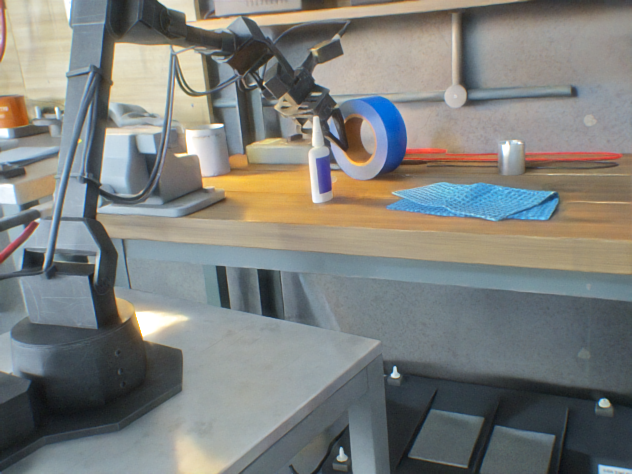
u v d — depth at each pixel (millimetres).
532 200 935
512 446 1195
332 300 1614
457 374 1534
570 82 1262
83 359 711
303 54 1462
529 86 1281
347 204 1030
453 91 1326
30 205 1154
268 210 1035
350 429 861
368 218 949
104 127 762
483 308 1461
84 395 720
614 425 1243
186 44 928
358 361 796
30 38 1709
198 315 958
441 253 876
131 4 772
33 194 1145
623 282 819
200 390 758
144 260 1824
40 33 1692
